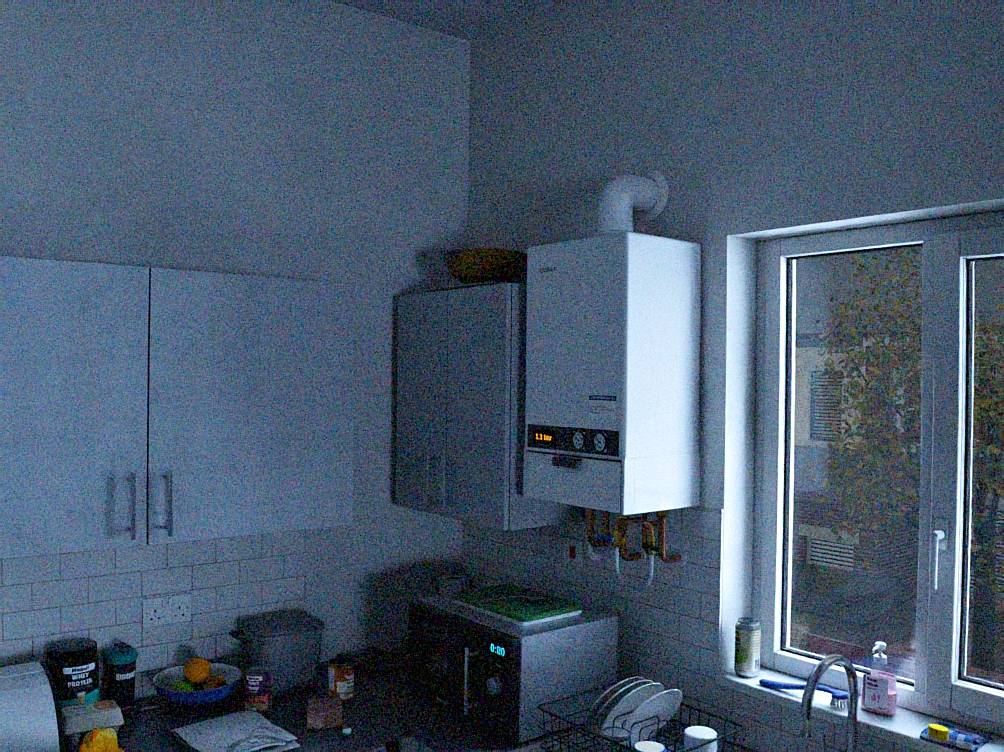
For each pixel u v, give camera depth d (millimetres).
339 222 2963
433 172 3193
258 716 2377
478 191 3238
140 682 2557
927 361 2046
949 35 1882
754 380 2434
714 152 2392
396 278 3101
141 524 2250
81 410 2159
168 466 2292
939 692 1986
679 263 2359
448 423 2795
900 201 1974
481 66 3232
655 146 2561
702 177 2425
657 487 2312
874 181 2025
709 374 2401
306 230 2889
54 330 2119
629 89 2644
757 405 2429
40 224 2394
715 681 2358
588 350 2342
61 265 2127
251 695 2463
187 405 2322
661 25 2544
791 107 2201
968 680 1969
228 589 2724
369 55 3026
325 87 2925
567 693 2360
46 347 2108
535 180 2985
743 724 2283
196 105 2659
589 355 2339
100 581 2489
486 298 2645
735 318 2380
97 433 2182
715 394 2385
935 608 1999
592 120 2769
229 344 2392
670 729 2277
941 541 1982
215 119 2696
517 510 2599
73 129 2443
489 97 3191
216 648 2700
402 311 3017
